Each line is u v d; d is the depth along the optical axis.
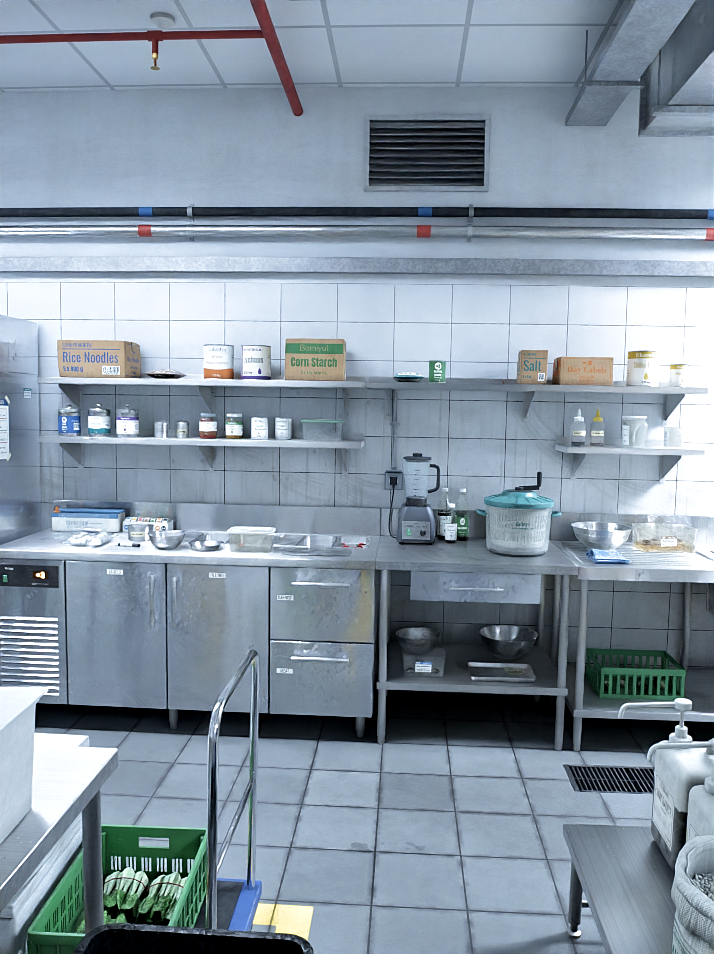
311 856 2.683
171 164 4.068
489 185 3.983
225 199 4.069
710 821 1.796
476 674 3.675
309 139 4.015
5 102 4.090
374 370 4.104
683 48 3.060
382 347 4.090
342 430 4.143
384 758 3.449
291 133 4.018
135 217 4.105
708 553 3.799
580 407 4.057
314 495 4.183
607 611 4.146
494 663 3.778
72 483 4.258
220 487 4.210
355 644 3.537
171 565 3.554
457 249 4.021
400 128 4.078
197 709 3.610
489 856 2.699
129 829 2.228
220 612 3.561
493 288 4.029
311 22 3.302
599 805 3.060
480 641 4.202
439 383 3.792
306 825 2.883
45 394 4.221
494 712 3.993
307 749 3.527
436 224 4.016
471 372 4.075
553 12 3.175
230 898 2.177
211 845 1.707
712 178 3.913
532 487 3.717
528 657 3.949
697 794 1.898
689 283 3.967
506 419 4.086
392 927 2.318
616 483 4.082
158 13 3.227
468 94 3.947
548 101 3.927
